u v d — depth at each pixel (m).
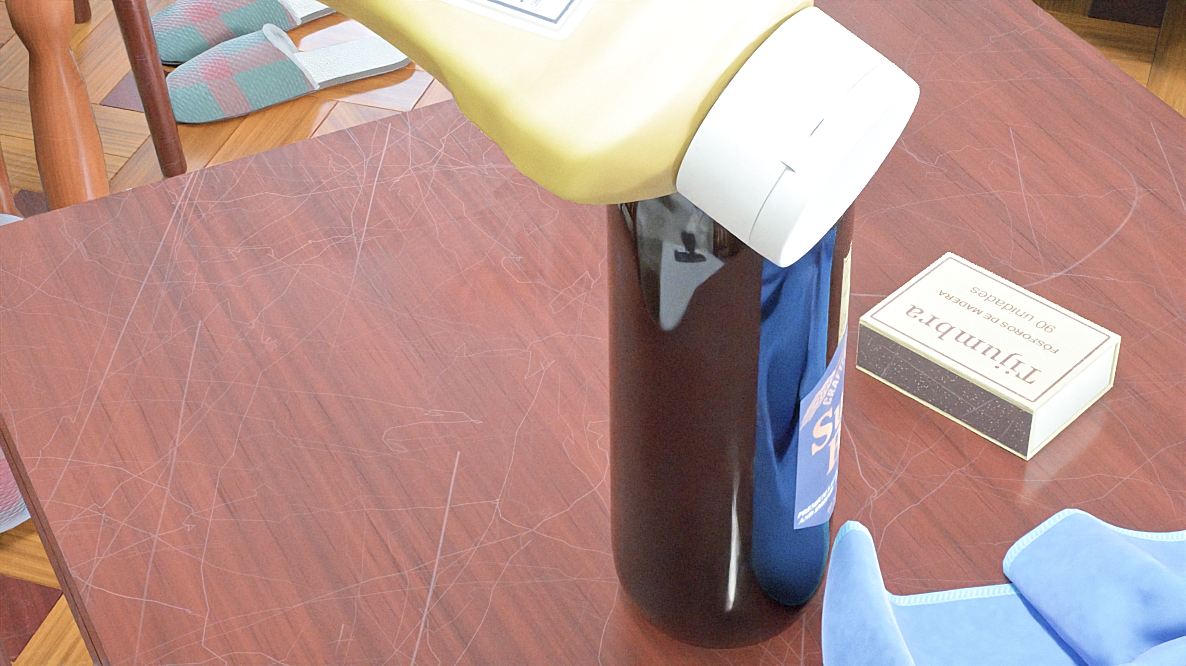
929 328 0.654
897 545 0.610
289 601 0.597
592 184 0.388
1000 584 0.597
